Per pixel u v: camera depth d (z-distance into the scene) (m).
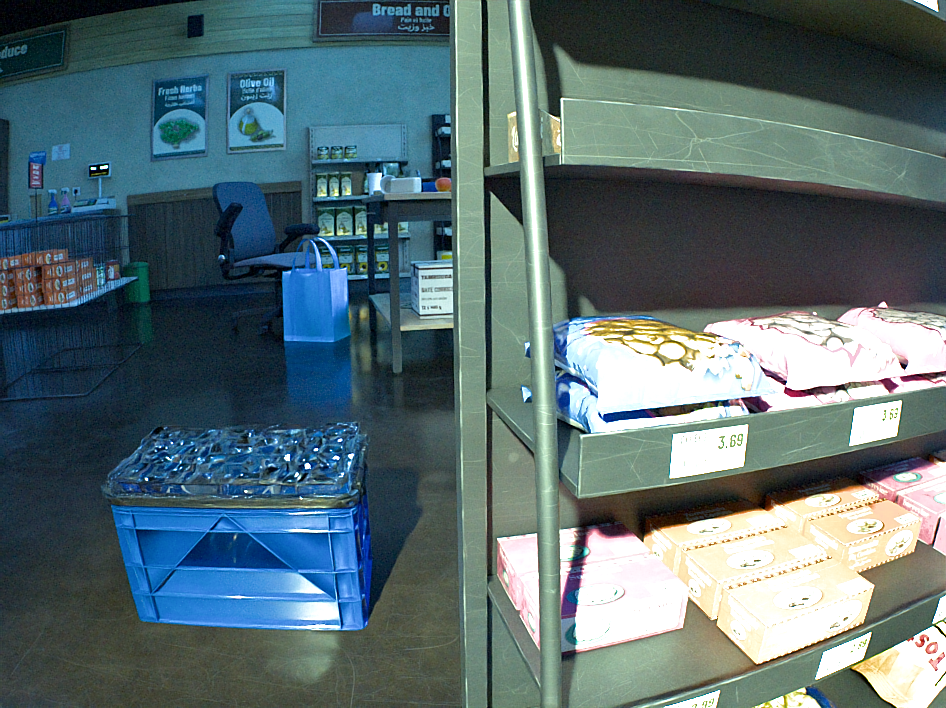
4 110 5.183
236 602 1.173
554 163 0.427
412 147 6.288
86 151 5.531
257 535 1.141
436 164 6.307
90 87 5.394
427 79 6.172
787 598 0.544
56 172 5.492
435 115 6.237
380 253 6.027
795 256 0.718
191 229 5.955
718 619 0.584
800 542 0.644
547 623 0.443
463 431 0.641
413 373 3.115
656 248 0.675
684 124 0.426
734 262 0.700
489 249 0.636
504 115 0.611
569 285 0.661
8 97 5.163
